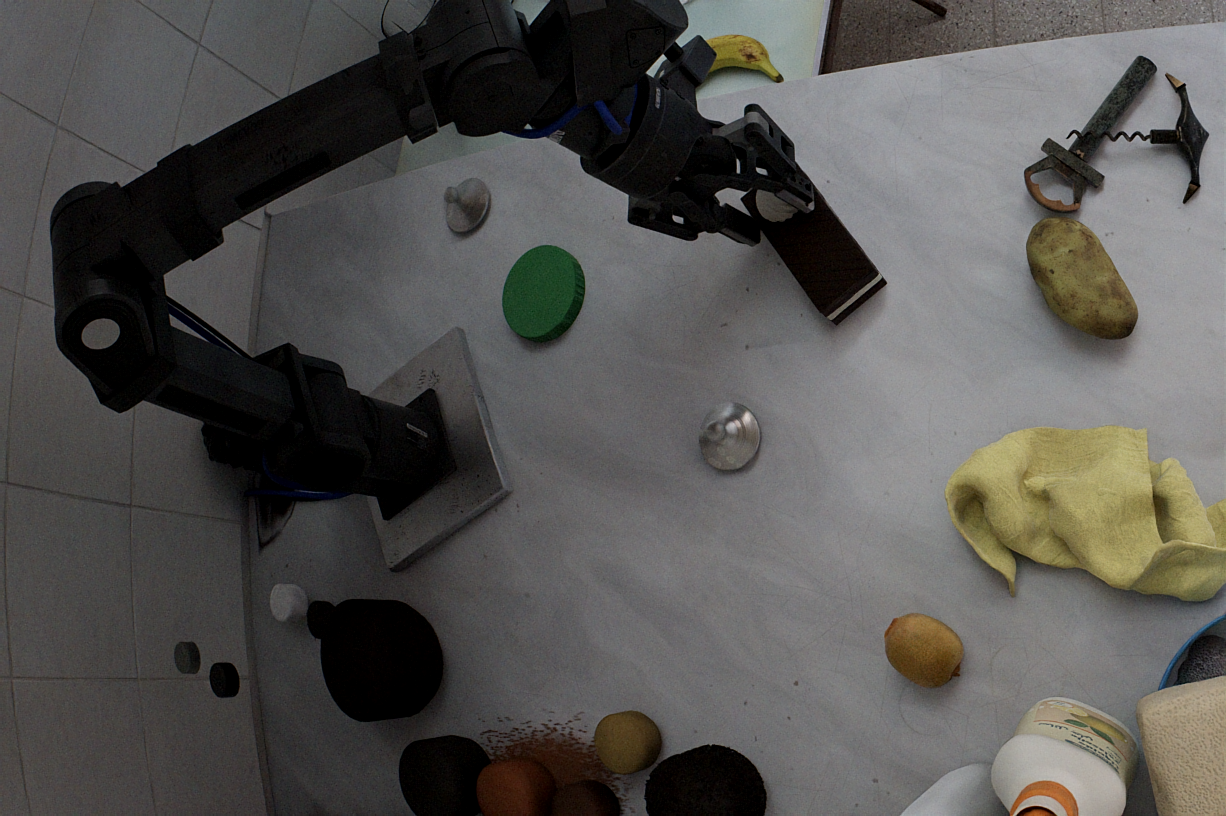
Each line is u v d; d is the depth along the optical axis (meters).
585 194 0.739
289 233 0.718
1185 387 0.728
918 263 0.739
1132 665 0.686
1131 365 0.730
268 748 0.614
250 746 0.591
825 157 0.753
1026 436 0.696
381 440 0.593
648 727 0.635
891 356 0.723
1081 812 0.466
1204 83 0.779
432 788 0.568
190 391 0.388
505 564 0.672
